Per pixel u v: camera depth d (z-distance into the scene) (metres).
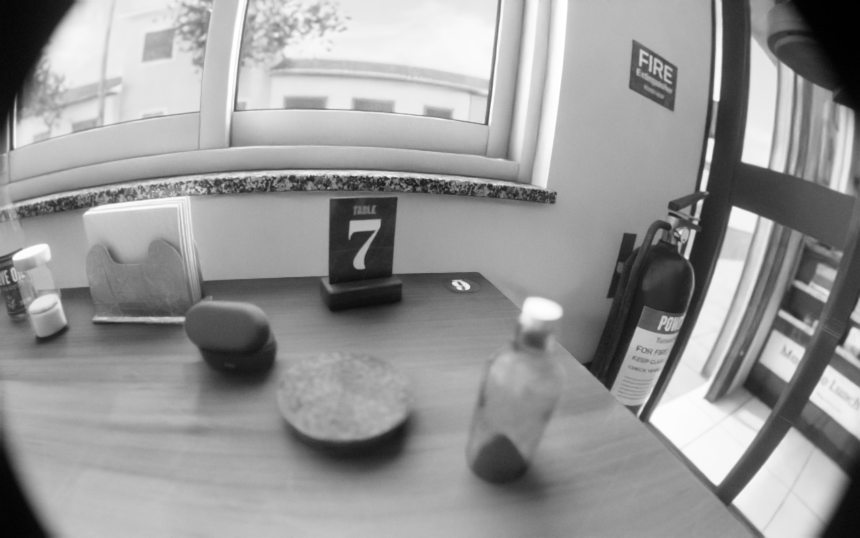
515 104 0.520
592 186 0.542
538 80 0.476
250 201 0.392
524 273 0.569
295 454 0.174
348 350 0.278
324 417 0.182
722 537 0.119
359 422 0.183
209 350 0.212
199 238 0.385
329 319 0.320
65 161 0.290
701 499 0.148
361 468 0.174
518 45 0.478
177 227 0.248
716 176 0.611
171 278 0.257
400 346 0.293
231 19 0.313
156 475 0.132
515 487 0.170
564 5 0.397
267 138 0.432
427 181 0.421
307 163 0.432
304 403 0.190
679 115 0.540
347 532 0.135
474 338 0.317
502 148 0.550
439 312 0.357
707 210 0.651
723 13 0.452
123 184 0.318
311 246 0.443
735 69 0.484
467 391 0.247
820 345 0.262
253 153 0.401
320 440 0.168
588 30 0.419
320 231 0.438
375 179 0.400
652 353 0.532
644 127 0.526
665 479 0.168
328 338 0.290
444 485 0.169
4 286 0.174
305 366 0.222
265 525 0.128
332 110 0.447
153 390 0.190
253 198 0.392
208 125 0.367
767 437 0.327
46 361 0.171
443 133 0.511
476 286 0.430
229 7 0.303
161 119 0.337
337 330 0.304
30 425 0.114
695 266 0.700
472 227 0.505
